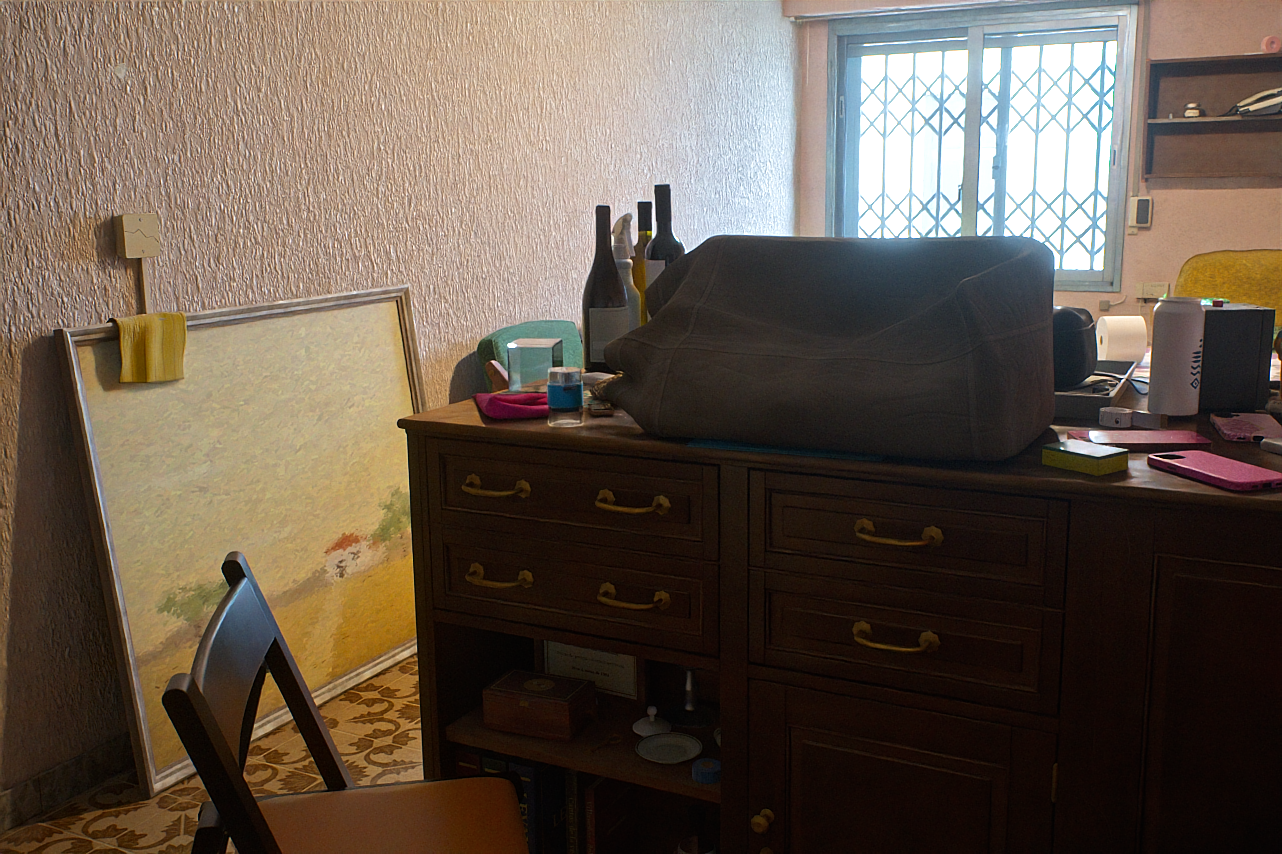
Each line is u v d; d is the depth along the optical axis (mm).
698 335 1731
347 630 3258
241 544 2959
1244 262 4832
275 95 3067
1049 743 1528
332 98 3243
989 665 1547
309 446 3170
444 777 1998
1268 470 1435
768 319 1760
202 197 2891
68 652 2668
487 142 3859
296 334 3149
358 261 3379
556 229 4250
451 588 1919
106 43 2635
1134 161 5488
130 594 2683
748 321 1729
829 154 6121
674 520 1714
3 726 2547
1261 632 1398
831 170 6131
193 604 2828
